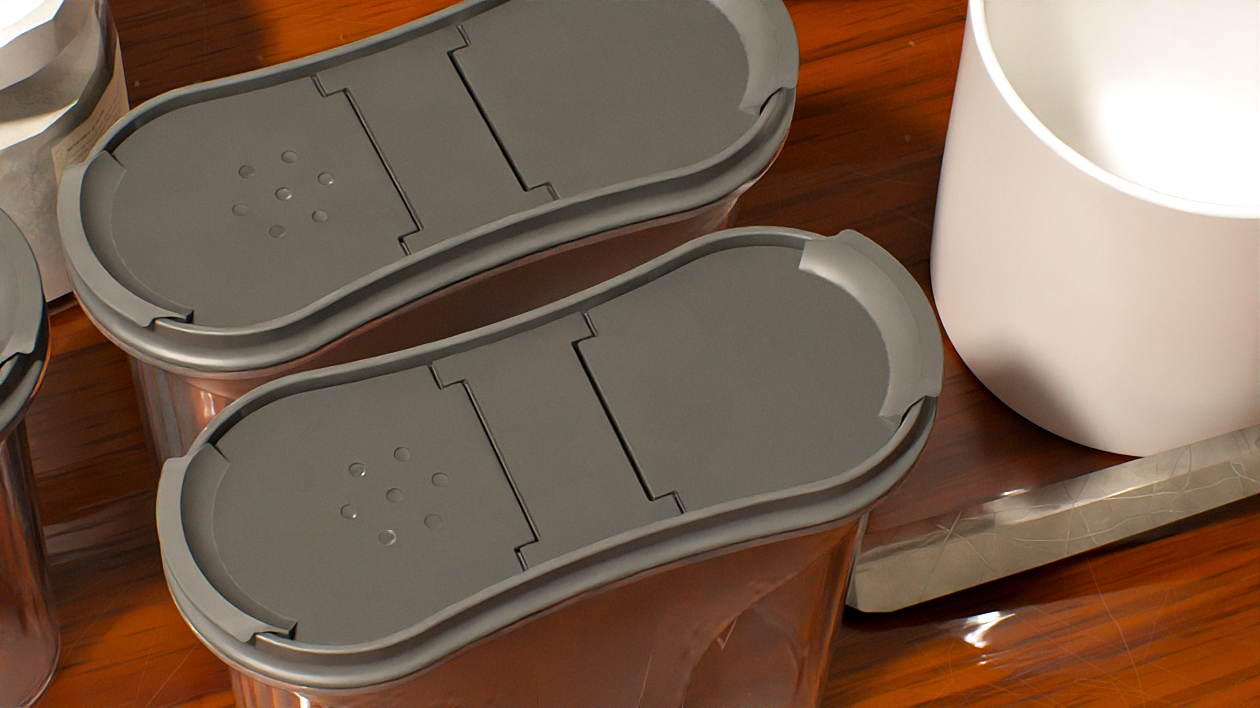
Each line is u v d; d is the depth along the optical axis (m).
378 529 0.489
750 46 0.538
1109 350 0.594
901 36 0.675
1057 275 0.584
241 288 0.511
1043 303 0.593
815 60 0.671
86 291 0.513
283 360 0.508
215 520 0.489
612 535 0.490
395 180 0.524
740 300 0.513
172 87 0.662
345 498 0.492
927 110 0.665
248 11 0.673
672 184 0.523
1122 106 0.656
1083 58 0.645
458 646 0.484
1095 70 0.649
